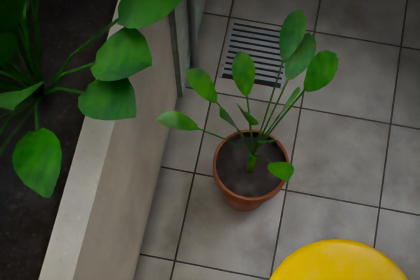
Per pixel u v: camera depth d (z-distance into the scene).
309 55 0.870
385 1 1.396
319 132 1.308
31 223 0.800
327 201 1.265
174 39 1.087
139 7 0.631
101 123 0.768
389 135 1.305
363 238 1.243
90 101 0.660
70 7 0.890
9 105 0.609
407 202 1.264
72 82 0.856
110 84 0.657
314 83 0.799
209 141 1.303
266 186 1.110
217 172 1.113
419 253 1.234
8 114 0.762
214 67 1.351
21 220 0.801
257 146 1.016
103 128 0.766
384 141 1.302
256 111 1.322
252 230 1.248
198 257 1.233
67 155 0.826
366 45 1.365
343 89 1.336
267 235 1.245
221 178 1.113
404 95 1.331
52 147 0.635
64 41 0.874
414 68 1.349
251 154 1.027
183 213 1.259
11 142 0.832
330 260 0.772
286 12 1.389
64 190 0.744
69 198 0.741
